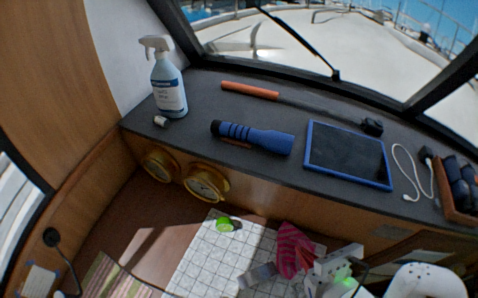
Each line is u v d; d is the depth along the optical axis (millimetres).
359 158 416
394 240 397
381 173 382
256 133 432
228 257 471
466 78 207
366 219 379
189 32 602
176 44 669
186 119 529
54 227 341
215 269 446
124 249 464
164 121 486
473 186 250
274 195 451
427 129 527
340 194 365
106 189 545
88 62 358
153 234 509
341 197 360
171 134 487
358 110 581
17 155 221
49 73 261
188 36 607
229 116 537
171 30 586
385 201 343
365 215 369
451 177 312
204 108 564
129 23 426
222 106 571
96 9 302
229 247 491
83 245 446
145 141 523
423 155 404
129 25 429
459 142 436
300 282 414
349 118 516
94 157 460
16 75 176
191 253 475
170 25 556
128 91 535
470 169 290
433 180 367
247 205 549
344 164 404
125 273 411
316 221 469
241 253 479
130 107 567
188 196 605
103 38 369
